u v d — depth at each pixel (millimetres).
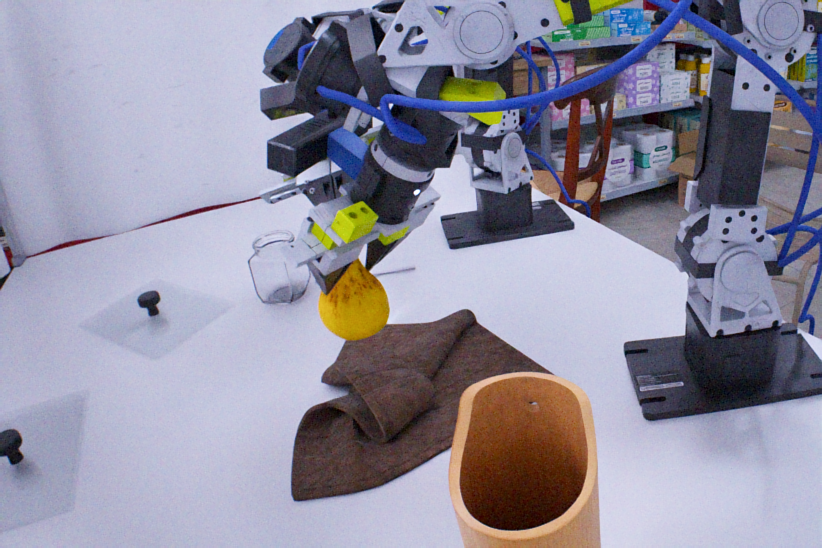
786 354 650
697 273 546
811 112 366
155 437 494
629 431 555
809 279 2402
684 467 509
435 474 495
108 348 626
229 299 764
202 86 1027
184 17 967
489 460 326
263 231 990
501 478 338
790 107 3640
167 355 627
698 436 546
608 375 638
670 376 618
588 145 2971
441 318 741
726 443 536
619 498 476
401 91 427
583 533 285
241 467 476
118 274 817
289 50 567
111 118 917
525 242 955
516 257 905
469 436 307
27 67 800
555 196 2073
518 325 730
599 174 2157
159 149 1007
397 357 615
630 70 2815
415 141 423
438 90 428
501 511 345
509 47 431
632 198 3275
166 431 505
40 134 849
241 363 627
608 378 633
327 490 460
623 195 3001
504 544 266
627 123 3286
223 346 656
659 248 2691
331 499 455
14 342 609
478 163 932
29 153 841
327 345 674
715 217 522
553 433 329
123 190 963
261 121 1131
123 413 519
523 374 318
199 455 482
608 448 533
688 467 509
